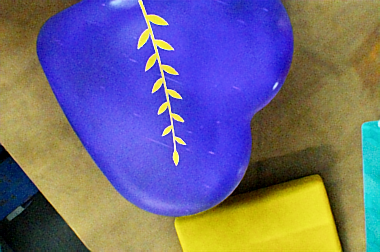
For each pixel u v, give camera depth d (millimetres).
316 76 292
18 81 303
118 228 317
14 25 297
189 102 241
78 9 242
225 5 235
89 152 256
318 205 290
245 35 236
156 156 248
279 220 293
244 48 237
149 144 247
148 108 242
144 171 251
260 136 301
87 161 310
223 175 250
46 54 245
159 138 246
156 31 237
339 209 306
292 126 298
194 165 249
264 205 292
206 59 237
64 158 310
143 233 316
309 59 291
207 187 252
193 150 247
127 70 240
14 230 1311
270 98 246
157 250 318
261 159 303
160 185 253
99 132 250
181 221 298
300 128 298
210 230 297
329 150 300
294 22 287
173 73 238
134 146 248
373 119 295
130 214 315
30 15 295
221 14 235
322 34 288
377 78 290
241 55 238
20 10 295
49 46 244
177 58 237
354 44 287
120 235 318
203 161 248
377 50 287
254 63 239
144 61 239
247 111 245
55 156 311
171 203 255
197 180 251
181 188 252
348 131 297
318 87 293
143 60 239
